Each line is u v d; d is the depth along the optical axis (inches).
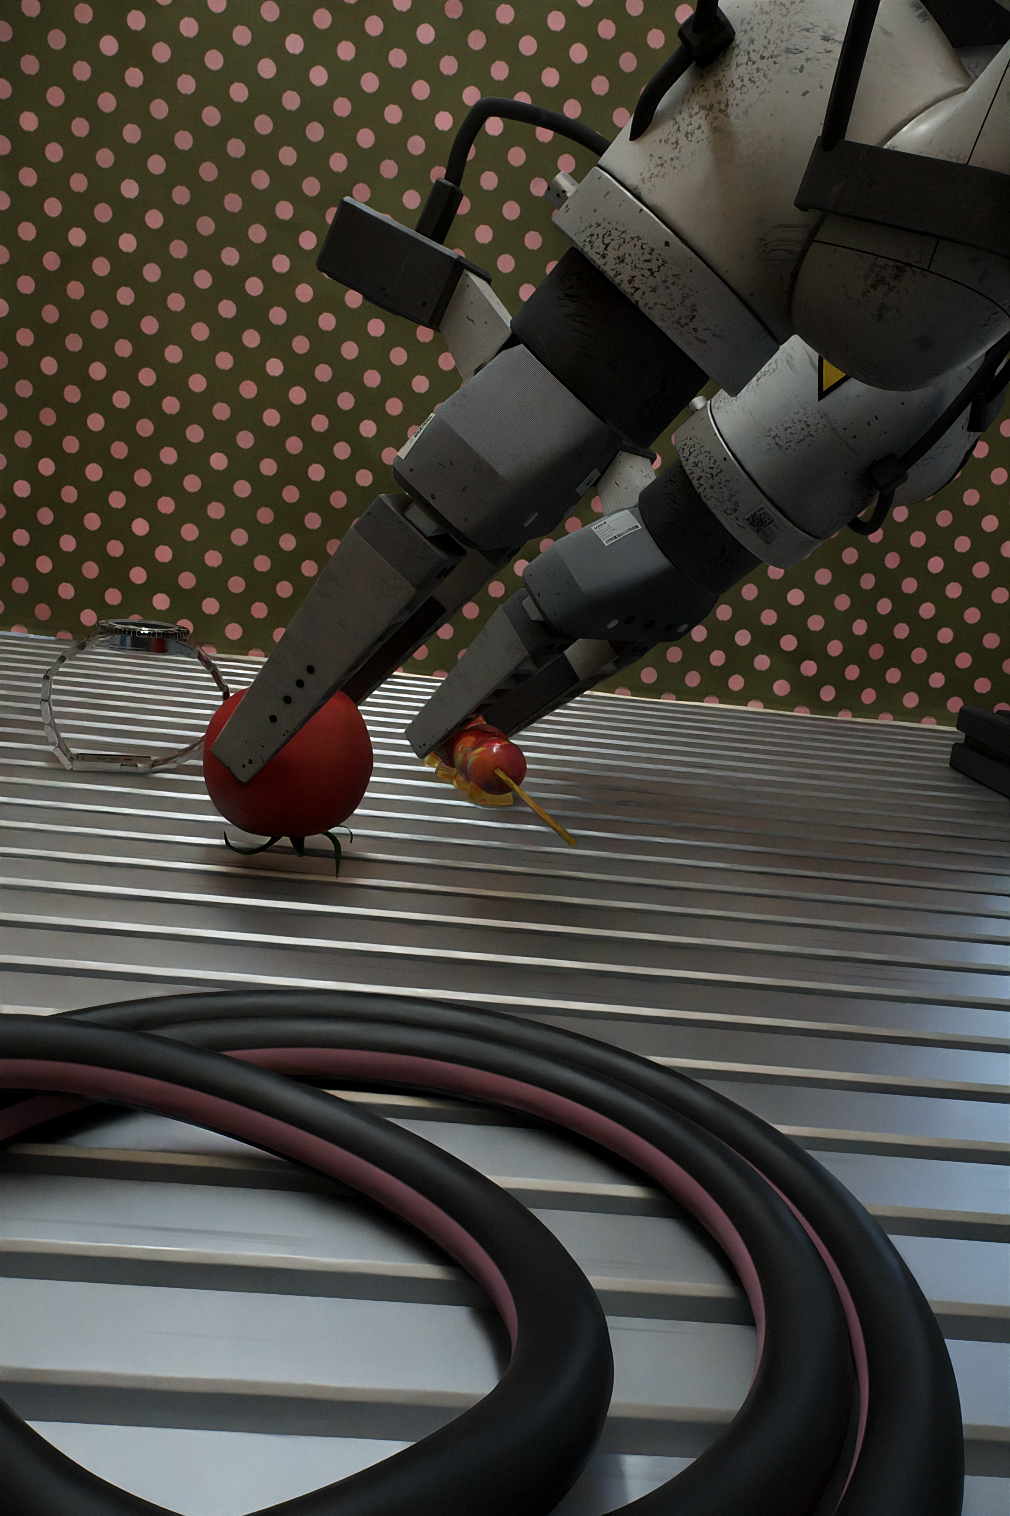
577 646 24.12
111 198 33.83
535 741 28.77
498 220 34.37
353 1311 8.32
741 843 21.63
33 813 18.77
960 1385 8.27
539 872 18.78
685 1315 9.03
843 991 15.34
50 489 35.54
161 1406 7.55
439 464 13.63
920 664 38.09
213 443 35.37
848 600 37.16
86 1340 7.78
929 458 19.43
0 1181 9.35
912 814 25.51
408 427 35.62
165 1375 7.57
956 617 37.79
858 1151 11.61
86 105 33.37
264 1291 8.82
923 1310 8.09
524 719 24.89
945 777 29.96
